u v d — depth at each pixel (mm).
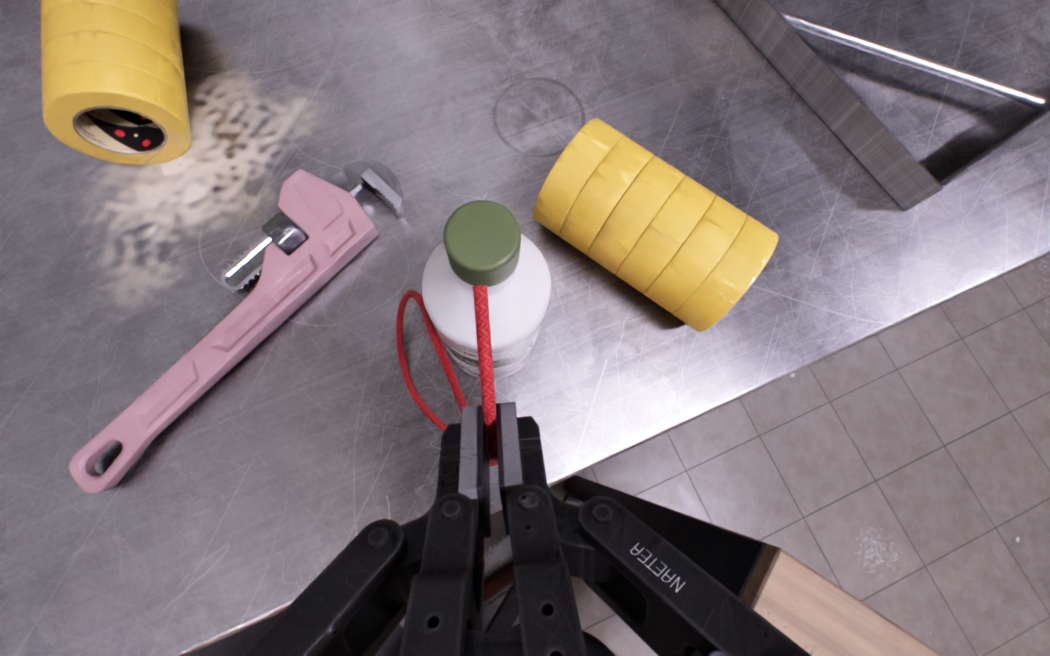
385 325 337
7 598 290
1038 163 385
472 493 137
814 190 373
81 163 359
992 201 375
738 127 384
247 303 316
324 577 117
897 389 1210
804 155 380
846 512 1134
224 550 300
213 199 355
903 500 1145
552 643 96
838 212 369
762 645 97
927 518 1136
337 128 372
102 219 349
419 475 314
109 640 286
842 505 1138
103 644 285
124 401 319
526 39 398
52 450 310
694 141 380
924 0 420
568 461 319
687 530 395
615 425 325
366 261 347
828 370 1217
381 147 370
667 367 336
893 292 355
